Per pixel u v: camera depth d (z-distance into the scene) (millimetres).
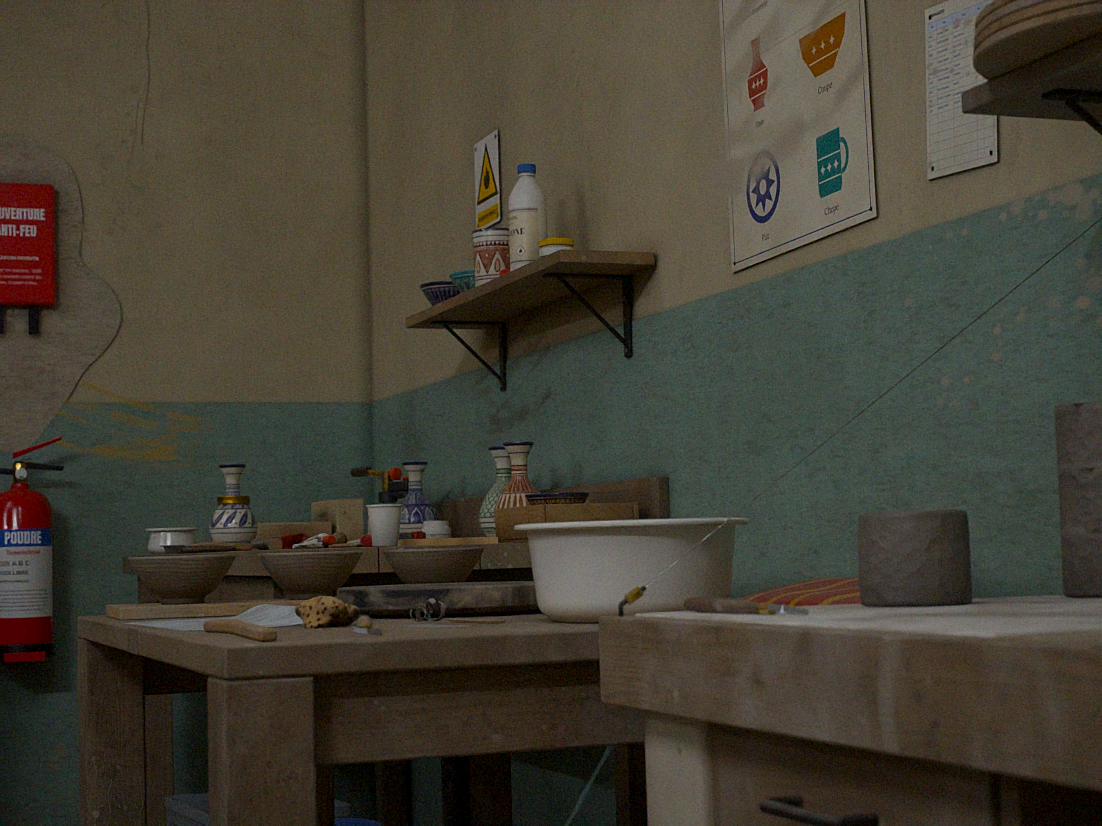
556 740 1708
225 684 1586
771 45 2668
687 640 1490
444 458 4120
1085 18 1556
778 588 2322
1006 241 2131
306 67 4710
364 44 4761
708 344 2864
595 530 1799
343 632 1784
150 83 4566
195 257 4572
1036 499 2078
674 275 2990
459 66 4029
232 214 4613
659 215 3045
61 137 4479
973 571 2194
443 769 2191
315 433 4640
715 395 2841
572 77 3406
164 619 2324
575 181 3393
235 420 4571
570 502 3083
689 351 2928
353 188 4729
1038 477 2074
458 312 3576
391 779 4343
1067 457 1724
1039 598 1734
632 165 3148
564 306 3446
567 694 1716
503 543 2895
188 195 4577
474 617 2082
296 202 4673
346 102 4740
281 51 4690
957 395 2225
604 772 3258
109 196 4509
